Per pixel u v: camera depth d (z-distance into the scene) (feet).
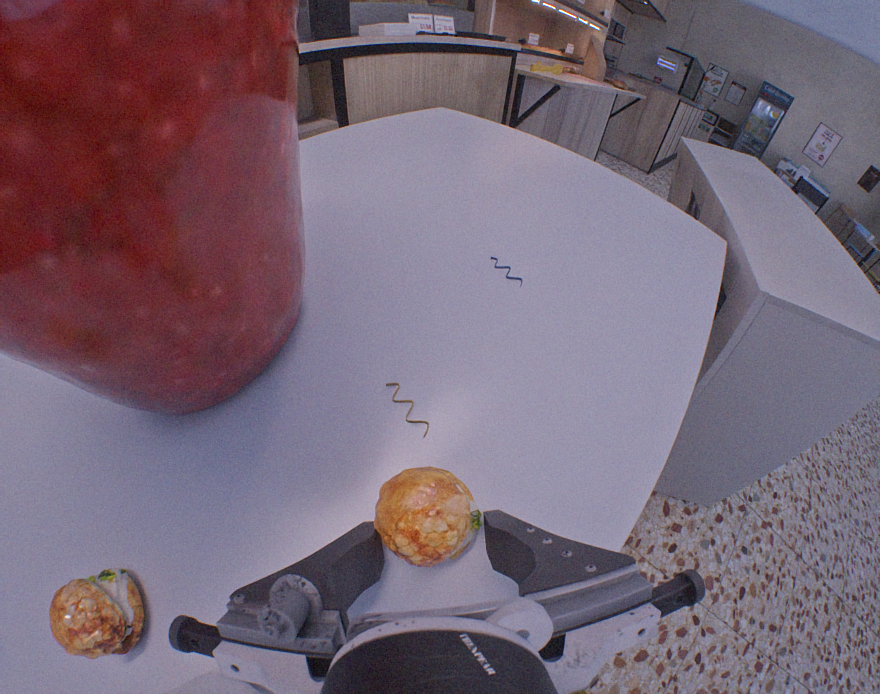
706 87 12.242
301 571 0.304
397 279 0.886
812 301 0.872
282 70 0.301
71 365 0.243
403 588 0.461
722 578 2.165
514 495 0.576
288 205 0.490
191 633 0.172
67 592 0.204
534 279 0.938
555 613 0.223
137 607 0.302
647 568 2.311
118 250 0.213
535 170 1.469
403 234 1.017
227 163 0.285
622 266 1.041
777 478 2.817
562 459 0.624
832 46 5.169
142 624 0.289
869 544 2.005
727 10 7.854
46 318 0.175
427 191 1.213
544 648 0.204
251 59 0.225
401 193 1.190
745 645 1.663
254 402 0.631
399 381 0.700
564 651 0.184
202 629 0.183
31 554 0.272
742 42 8.610
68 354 0.227
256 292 0.473
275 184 0.414
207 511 0.478
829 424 1.067
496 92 3.031
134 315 0.276
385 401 0.669
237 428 0.590
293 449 0.584
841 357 0.835
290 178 0.467
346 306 0.813
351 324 0.780
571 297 0.909
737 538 2.410
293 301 0.634
